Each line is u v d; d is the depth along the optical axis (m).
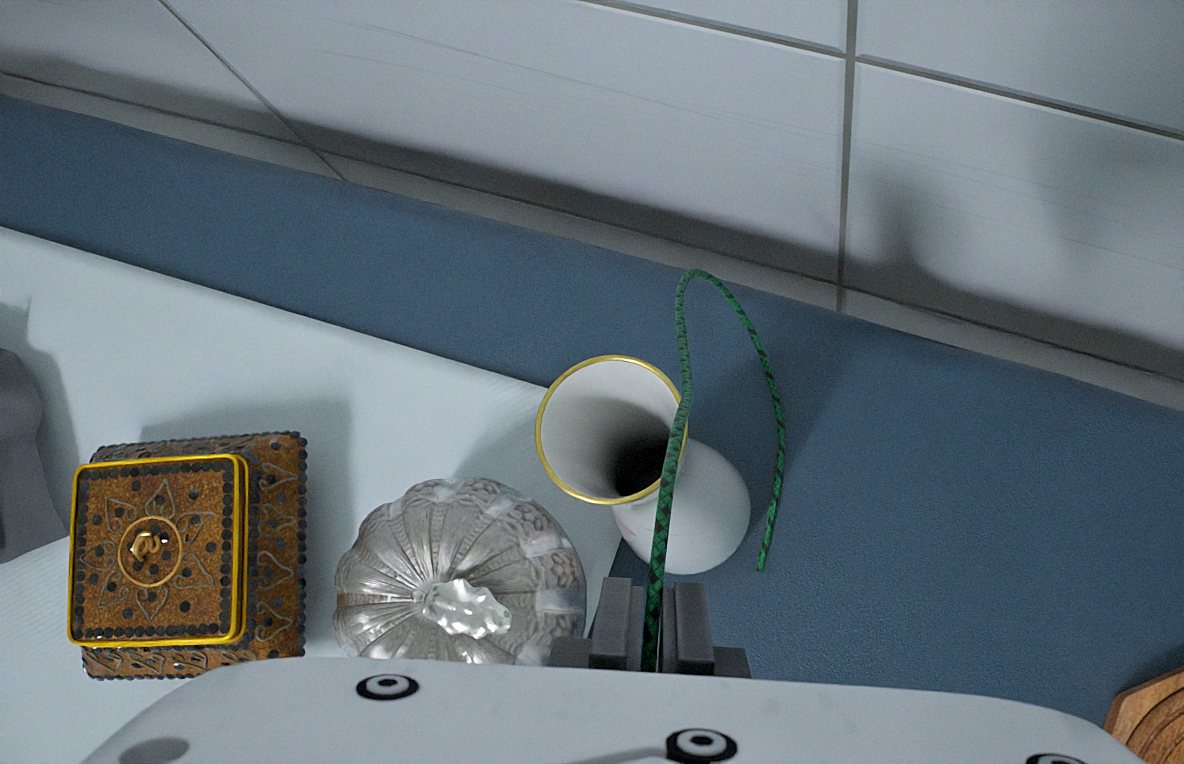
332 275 0.433
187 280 0.444
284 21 0.404
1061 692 0.367
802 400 0.397
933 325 0.511
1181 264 0.360
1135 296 0.399
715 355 0.404
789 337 0.401
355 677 0.098
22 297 0.452
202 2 0.410
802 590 0.386
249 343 0.431
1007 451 0.383
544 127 0.428
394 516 0.351
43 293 0.450
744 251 0.497
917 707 0.100
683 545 0.342
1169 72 0.260
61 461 0.437
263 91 0.490
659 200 0.467
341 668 0.100
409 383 0.417
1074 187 0.333
